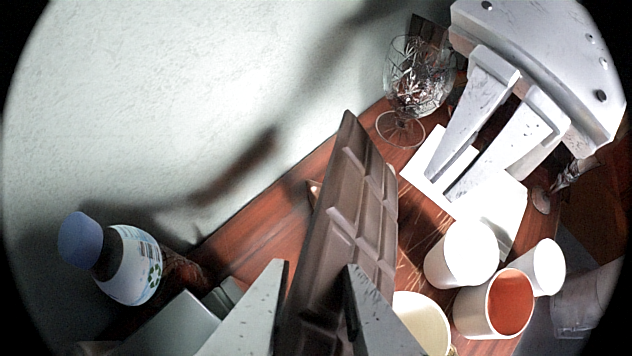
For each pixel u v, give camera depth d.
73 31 0.072
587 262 0.349
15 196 0.077
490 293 0.246
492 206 0.315
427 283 0.266
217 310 0.172
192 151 0.214
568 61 0.057
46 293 0.120
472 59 0.090
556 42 0.060
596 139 0.054
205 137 0.216
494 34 0.079
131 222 0.196
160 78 0.146
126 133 0.148
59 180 0.112
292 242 0.303
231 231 0.311
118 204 0.173
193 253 0.292
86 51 0.088
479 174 0.087
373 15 0.280
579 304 0.236
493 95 0.085
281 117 0.285
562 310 0.278
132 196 0.183
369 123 0.415
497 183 0.337
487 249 0.228
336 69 0.303
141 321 0.233
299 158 0.378
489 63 0.084
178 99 0.170
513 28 0.072
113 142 0.142
